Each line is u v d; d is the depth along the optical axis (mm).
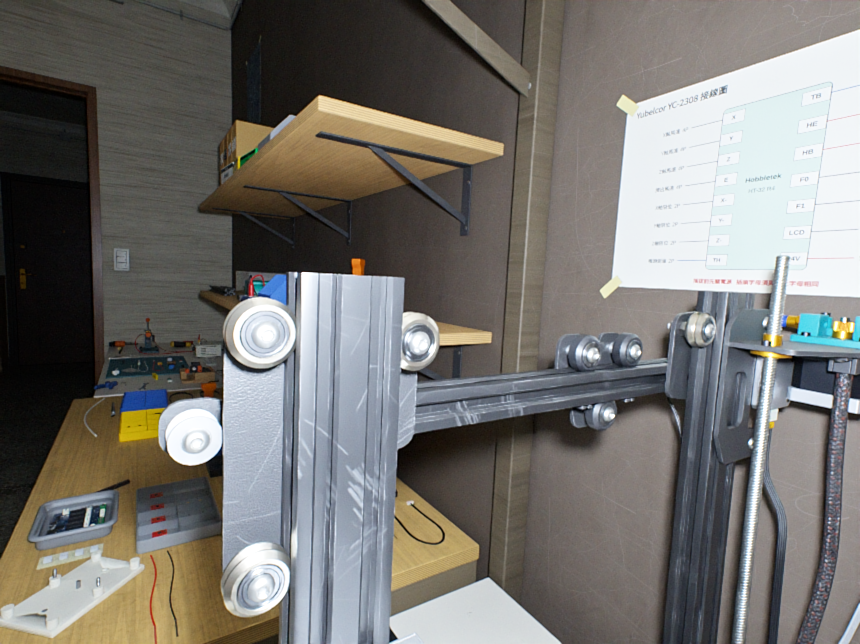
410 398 209
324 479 174
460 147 695
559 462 641
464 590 664
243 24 2386
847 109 381
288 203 1358
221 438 174
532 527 687
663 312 512
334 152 760
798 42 409
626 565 556
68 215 5289
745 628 321
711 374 321
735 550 455
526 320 641
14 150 5000
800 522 411
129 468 1009
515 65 601
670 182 502
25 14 2224
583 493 607
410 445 992
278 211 1554
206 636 563
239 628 577
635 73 537
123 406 1398
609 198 568
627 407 551
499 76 735
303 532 165
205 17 2606
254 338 151
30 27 2237
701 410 333
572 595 626
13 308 5125
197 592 637
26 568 675
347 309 164
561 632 643
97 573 656
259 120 2128
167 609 604
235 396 168
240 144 1351
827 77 391
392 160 723
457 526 849
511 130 713
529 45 616
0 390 4225
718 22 463
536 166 619
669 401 415
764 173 429
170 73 2546
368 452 183
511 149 714
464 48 812
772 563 430
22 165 5045
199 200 2684
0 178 4955
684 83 490
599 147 579
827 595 317
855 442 379
